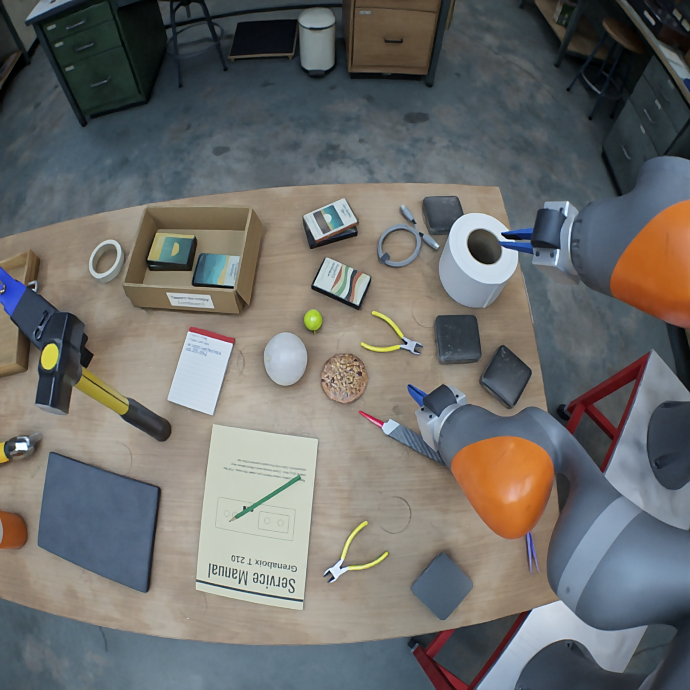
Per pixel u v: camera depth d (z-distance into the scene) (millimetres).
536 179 2058
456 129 2139
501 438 536
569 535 393
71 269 913
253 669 1318
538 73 2400
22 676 1172
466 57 2386
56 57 1639
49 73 2378
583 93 2381
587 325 1798
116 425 801
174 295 826
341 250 940
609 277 388
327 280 899
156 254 888
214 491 767
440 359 857
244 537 743
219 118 2119
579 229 421
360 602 718
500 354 856
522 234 553
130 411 632
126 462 779
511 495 485
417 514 773
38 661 1214
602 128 2271
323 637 694
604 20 1791
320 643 690
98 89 1921
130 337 862
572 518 403
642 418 982
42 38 1485
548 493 508
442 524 767
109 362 843
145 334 866
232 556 730
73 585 686
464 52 2405
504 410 840
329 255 936
